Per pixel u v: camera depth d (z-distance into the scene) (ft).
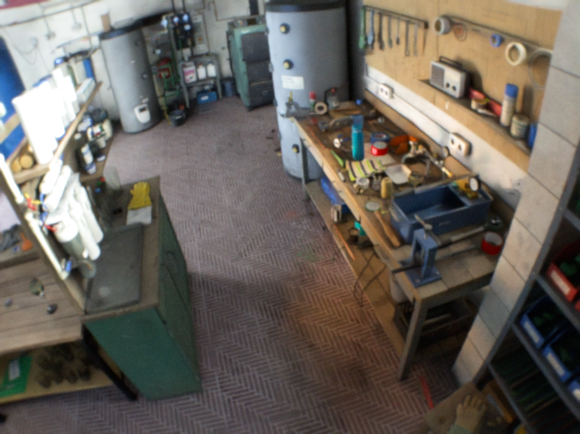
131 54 15.017
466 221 5.804
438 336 6.816
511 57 4.393
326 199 10.550
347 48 10.582
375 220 6.229
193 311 8.697
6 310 5.524
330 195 10.314
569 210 3.140
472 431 4.428
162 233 7.179
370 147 8.127
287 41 9.314
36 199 4.146
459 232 5.814
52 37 15.216
